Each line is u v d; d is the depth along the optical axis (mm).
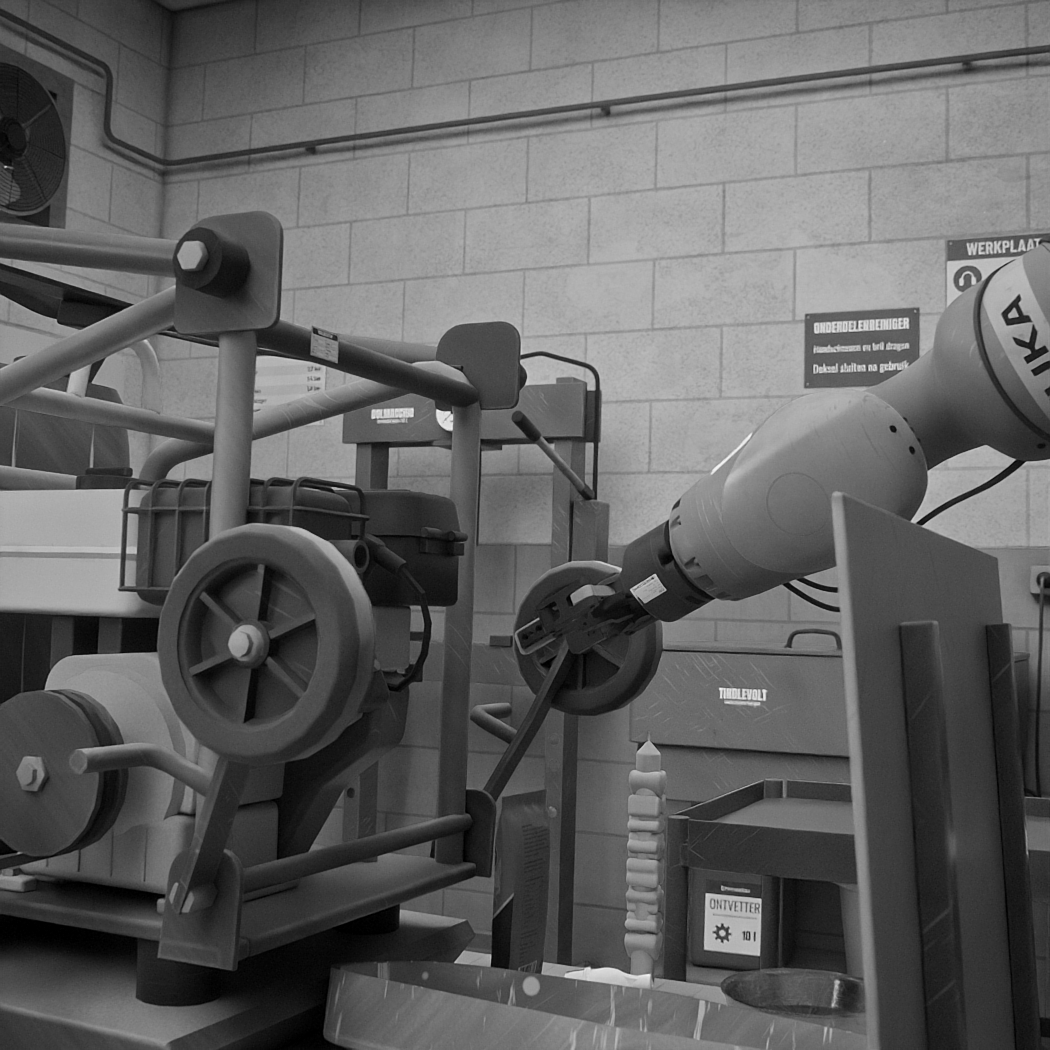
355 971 1108
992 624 1099
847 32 3696
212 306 984
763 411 3723
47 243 1016
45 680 1317
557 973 1393
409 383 1202
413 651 3703
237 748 846
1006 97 3511
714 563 1069
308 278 4366
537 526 3977
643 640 1301
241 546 855
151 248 975
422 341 4177
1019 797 1081
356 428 3844
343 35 4376
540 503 3978
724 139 3821
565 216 4008
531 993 1180
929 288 3561
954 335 950
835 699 3062
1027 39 3498
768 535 1033
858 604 646
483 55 4158
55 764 1008
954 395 970
